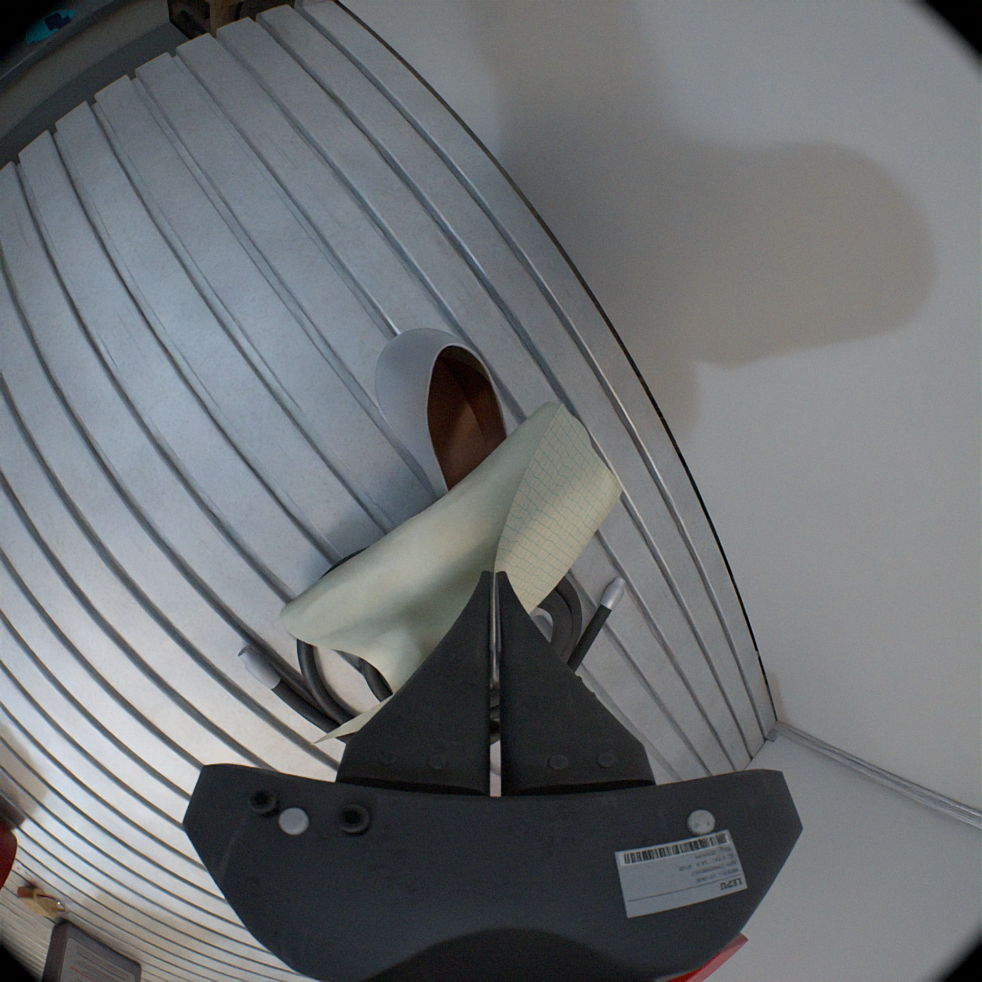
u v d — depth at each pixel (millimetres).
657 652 436
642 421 390
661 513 412
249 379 253
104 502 215
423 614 263
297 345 263
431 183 283
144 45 374
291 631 239
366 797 65
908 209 106
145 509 230
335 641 254
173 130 190
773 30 84
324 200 253
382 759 82
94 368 200
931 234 103
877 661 323
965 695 212
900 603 262
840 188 131
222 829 52
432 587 233
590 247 313
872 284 154
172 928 223
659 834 57
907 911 181
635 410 385
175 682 244
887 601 276
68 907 149
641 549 405
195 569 249
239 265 237
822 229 159
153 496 232
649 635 426
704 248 235
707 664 485
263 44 193
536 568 229
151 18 319
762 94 122
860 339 184
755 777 66
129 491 232
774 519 359
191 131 193
